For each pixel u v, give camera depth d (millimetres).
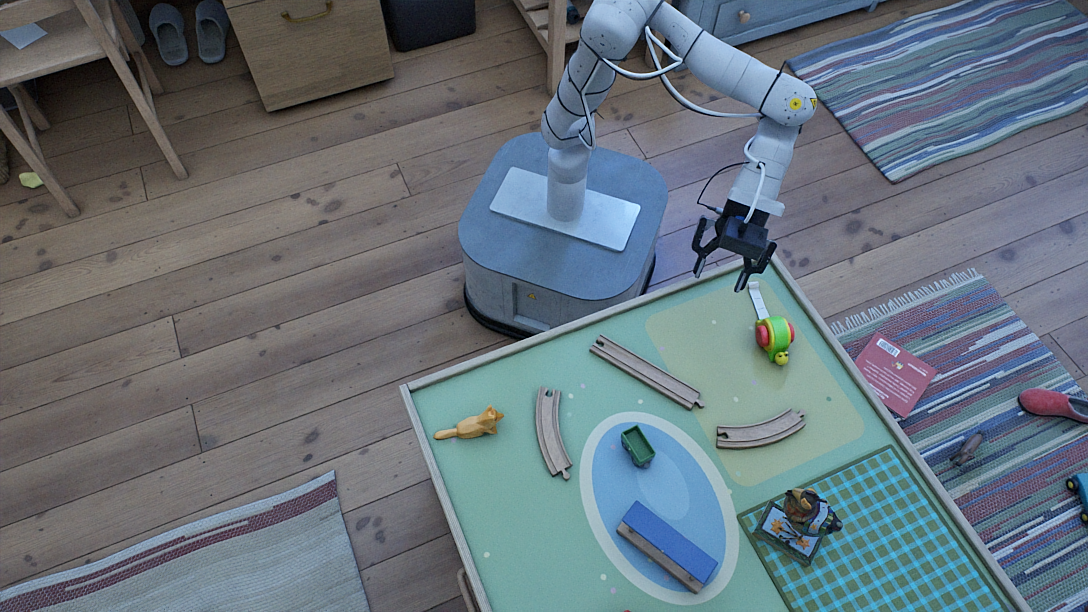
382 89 2524
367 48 2350
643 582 1226
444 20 2571
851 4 2698
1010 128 2477
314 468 1848
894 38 2695
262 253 2173
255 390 1952
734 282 1530
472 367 1409
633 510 1208
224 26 2621
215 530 1758
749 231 1202
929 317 2100
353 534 1768
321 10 2182
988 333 2077
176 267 2142
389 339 2037
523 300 1916
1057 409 1924
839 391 1409
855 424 1376
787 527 1257
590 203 1897
